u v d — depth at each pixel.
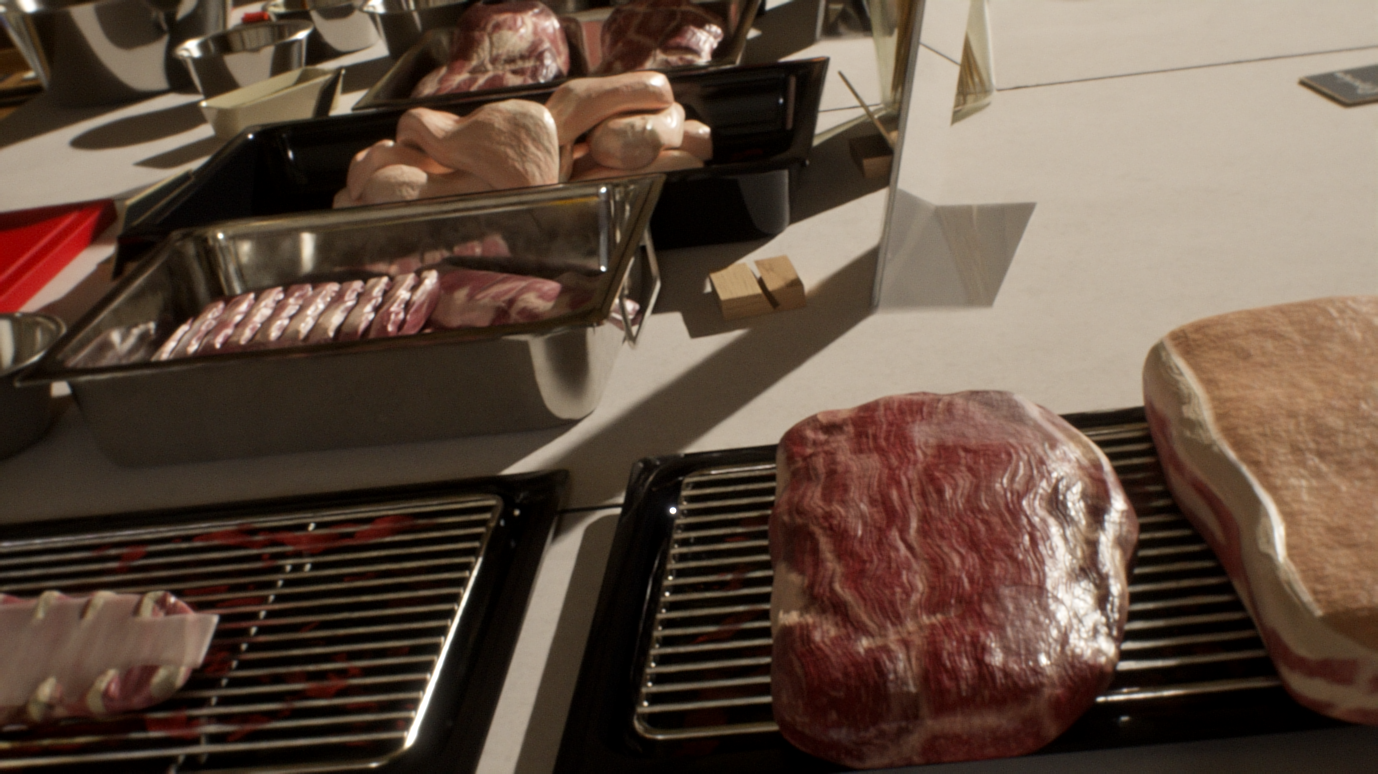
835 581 0.872
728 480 1.103
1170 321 1.248
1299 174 1.477
